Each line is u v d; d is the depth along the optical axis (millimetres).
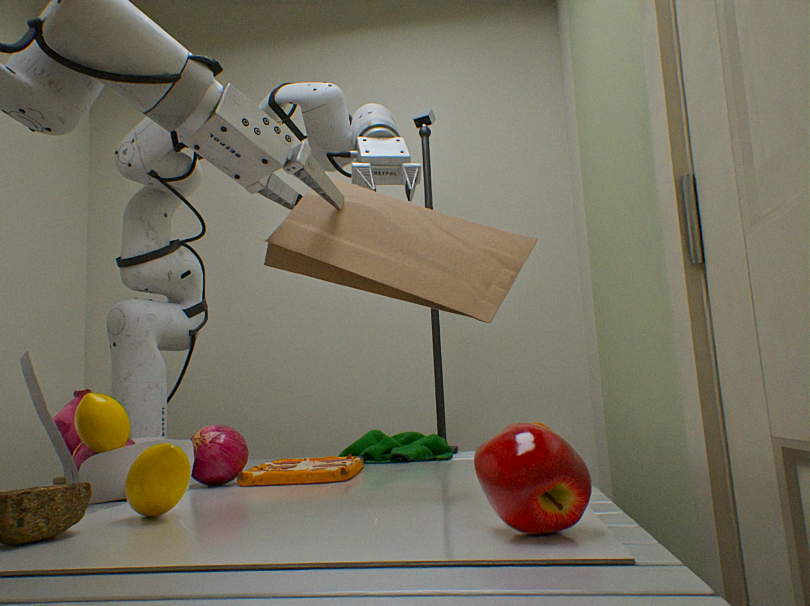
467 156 1665
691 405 724
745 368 613
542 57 1676
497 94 1678
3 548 543
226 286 1703
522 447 477
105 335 1729
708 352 700
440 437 1226
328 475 877
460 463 1062
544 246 1605
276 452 1621
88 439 808
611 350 1246
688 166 729
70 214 1711
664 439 909
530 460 466
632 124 968
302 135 1095
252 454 1629
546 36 1683
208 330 1692
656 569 387
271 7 1802
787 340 525
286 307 1672
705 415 691
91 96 641
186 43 1822
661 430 921
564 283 1585
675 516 883
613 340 1220
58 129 628
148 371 1177
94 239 1773
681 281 728
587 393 1541
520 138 1653
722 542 672
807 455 525
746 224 594
